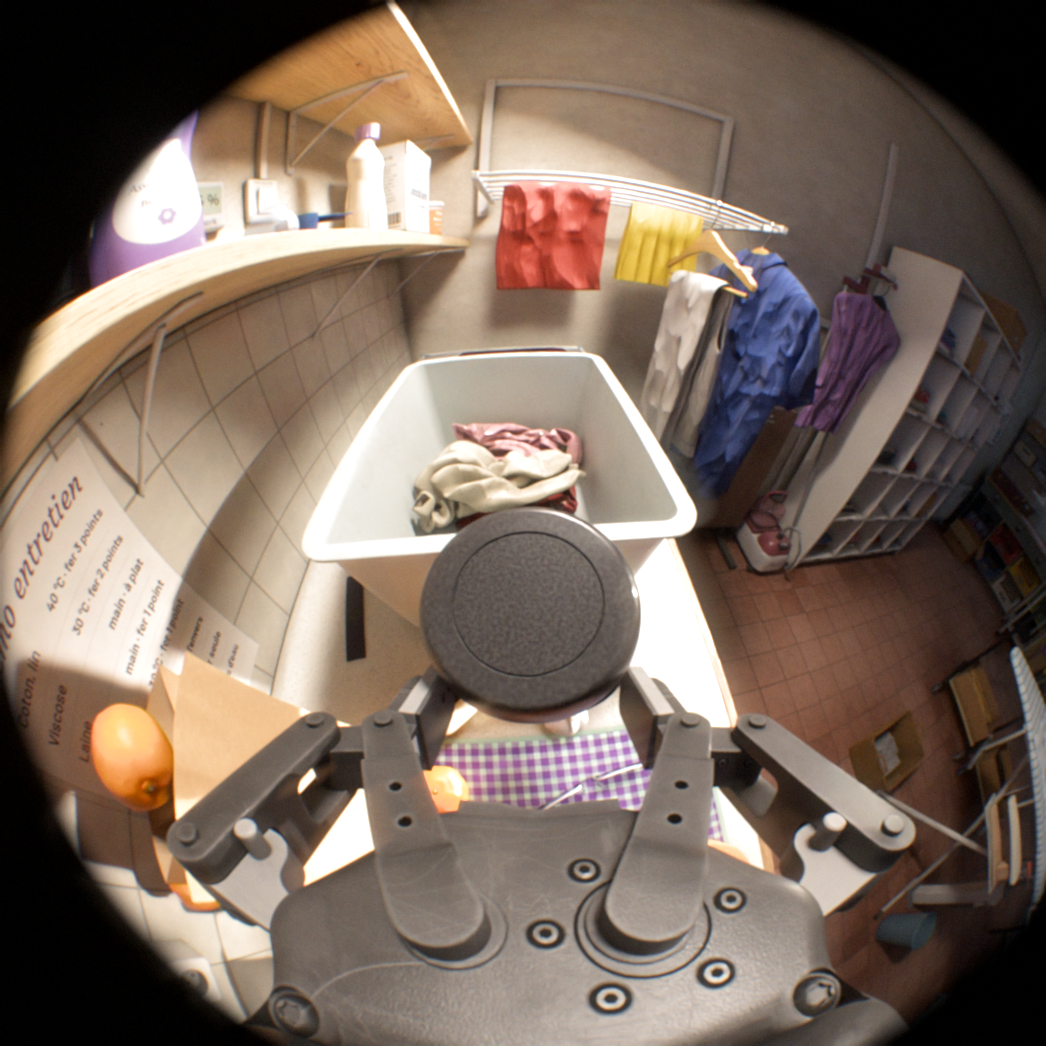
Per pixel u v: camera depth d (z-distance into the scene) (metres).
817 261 0.743
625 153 0.491
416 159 0.287
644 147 0.470
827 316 0.934
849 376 0.925
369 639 0.404
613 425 0.458
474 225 0.651
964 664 1.083
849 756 1.034
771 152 0.409
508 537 0.102
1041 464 1.072
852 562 1.836
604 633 0.092
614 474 0.456
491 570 0.097
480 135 0.393
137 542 0.126
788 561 1.765
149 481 0.138
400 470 0.444
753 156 0.442
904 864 0.568
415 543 0.246
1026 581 1.330
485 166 0.482
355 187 0.220
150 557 0.144
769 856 0.249
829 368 0.901
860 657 1.373
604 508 0.497
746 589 1.628
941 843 0.549
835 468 1.338
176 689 0.093
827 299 0.870
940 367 0.768
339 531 0.280
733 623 1.491
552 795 0.306
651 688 0.101
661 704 0.091
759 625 1.490
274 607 0.366
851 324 0.747
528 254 0.558
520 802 0.297
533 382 0.587
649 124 0.393
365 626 0.416
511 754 0.333
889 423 0.964
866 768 0.902
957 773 0.785
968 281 0.340
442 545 0.247
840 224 0.582
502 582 0.096
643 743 0.090
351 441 0.627
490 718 0.361
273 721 0.159
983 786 0.585
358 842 0.171
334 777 0.057
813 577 1.719
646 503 0.361
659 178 0.564
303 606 0.419
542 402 0.619
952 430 0.952
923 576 1.826
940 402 0.833
